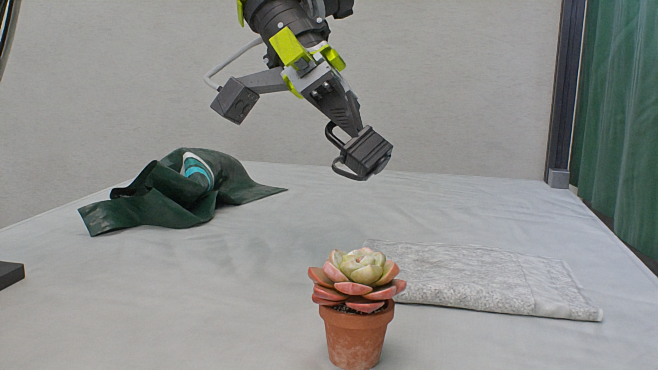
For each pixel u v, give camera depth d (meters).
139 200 0.822
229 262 0.711
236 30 1.685
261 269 0.692
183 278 0.655
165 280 0.647
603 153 1.011
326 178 1.228
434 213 0.974
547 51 1.545
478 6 1.554
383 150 0.587
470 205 1.037
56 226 0.829
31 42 1.809
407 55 1.613
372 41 1.622
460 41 1.580
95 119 1.820
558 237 0.860
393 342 0.523
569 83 1.199
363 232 0.854
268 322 0.554
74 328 0.526
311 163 1.722
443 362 0.490
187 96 1.751
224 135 1.754
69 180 1.879
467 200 1.074
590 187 1.099
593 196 1.049
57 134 1.855
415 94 1.630
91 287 0.619
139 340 0.509
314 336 0.529
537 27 1.538
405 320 0.568
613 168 0.977
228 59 0.677
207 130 1.760
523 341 0.531
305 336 0.529
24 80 1.839
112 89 1.790
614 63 0.980
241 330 0.536
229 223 0.876
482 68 1.584
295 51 0.541
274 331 0.536
